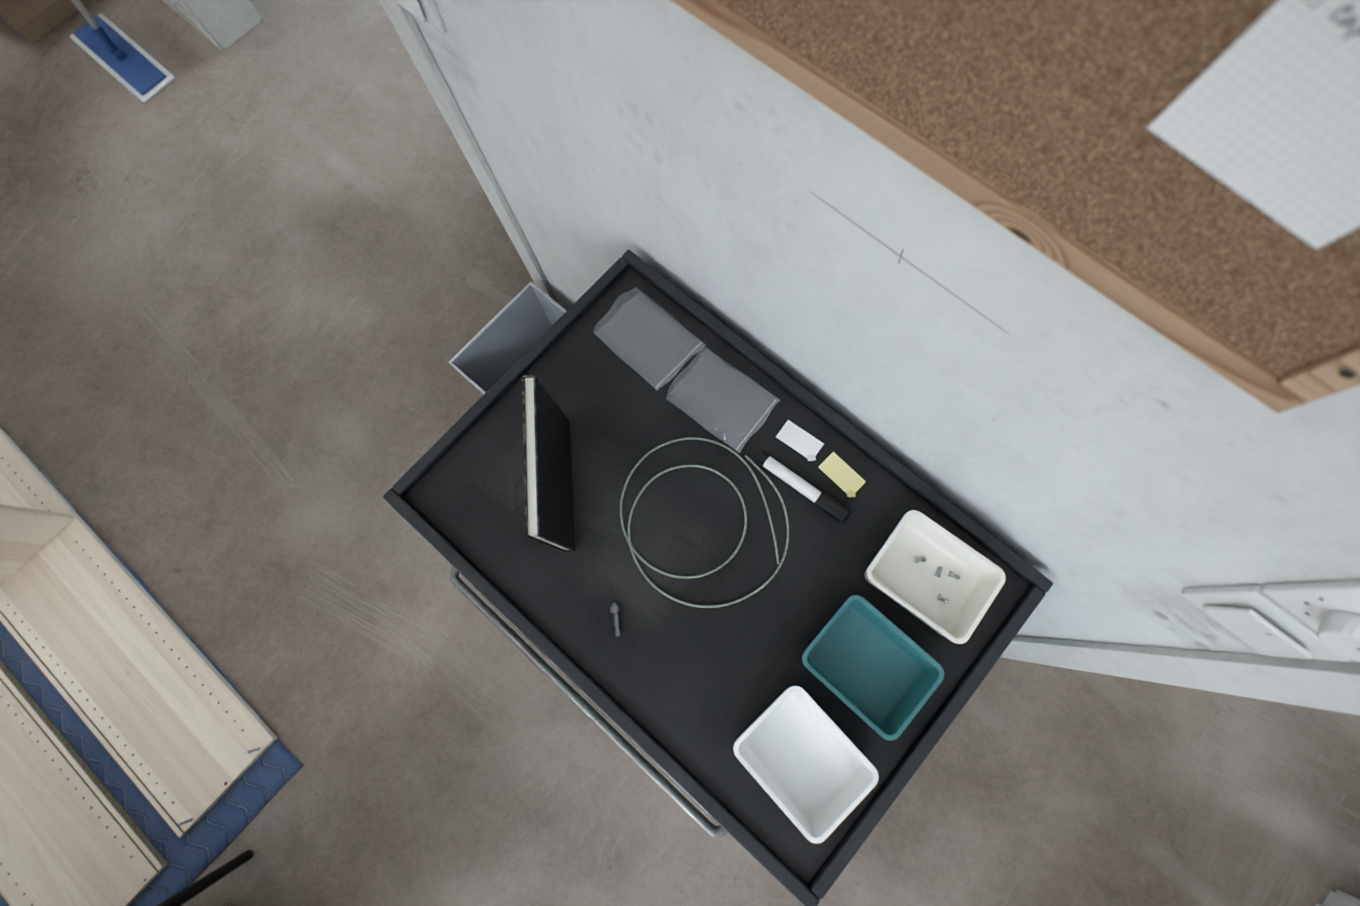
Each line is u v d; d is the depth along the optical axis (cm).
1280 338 32.4
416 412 177.1
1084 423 50.5
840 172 47.5
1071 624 85.7
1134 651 75.6
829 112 43.5
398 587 165.5
